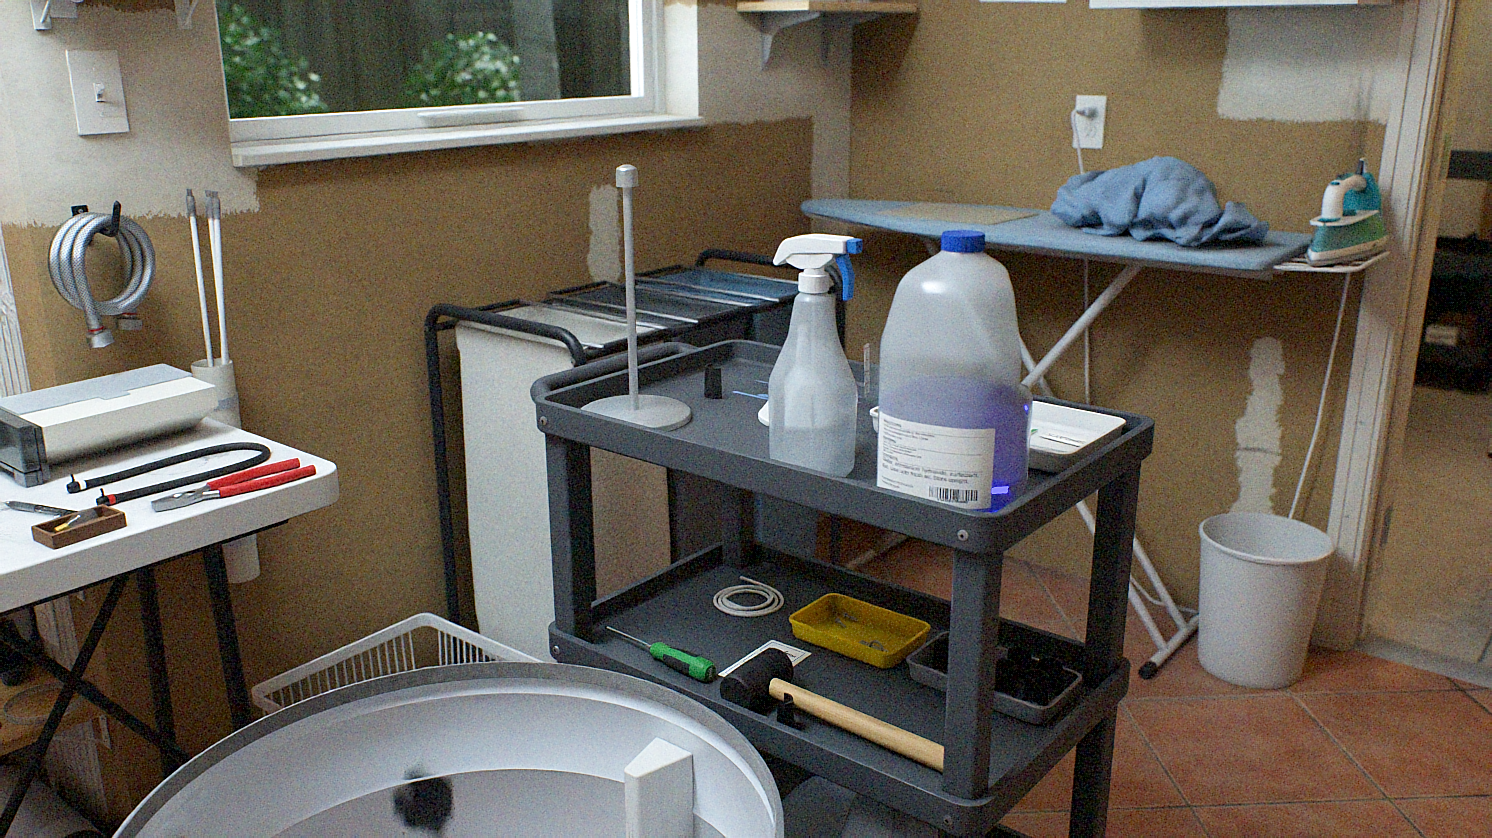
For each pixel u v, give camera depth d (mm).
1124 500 1528
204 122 1879
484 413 2236
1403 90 2371
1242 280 2663
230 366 1922
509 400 2182
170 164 1851
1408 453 3962
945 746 1334
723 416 1651
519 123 2471
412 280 2227
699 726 1461
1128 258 2407
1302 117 2512
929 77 3022
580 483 1656
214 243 1873
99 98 1751
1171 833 2094
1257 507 2758
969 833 1331
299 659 2189
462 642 2482
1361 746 2345
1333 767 2279
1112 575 1562
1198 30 2600
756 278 2614
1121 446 1438
